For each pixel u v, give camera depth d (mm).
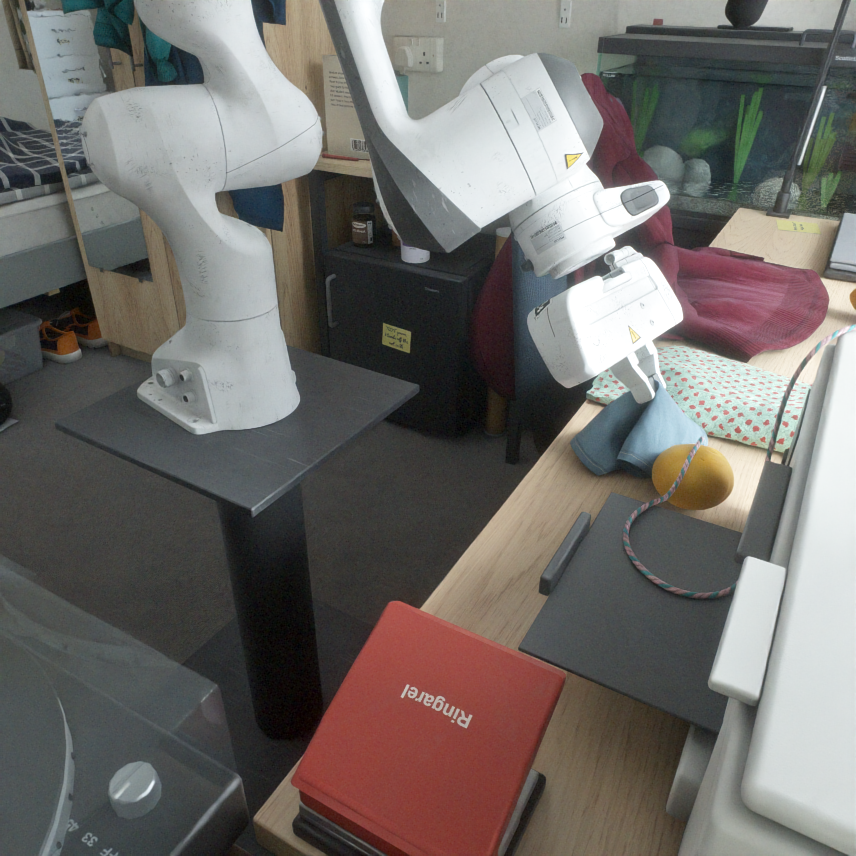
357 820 353
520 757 353
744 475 689
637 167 996
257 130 769
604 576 482
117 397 981
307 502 1852
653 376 662
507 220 2175
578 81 535
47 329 2538
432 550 1703
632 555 495
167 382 920
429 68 2041
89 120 719
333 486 1912
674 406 660
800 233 1375
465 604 541
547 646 431
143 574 1619
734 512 641
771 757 236
